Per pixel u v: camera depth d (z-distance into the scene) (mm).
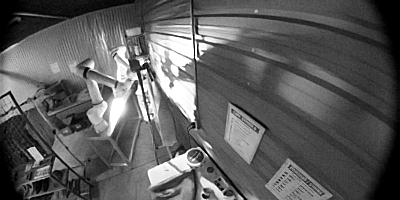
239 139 726
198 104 1091
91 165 1782
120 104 1941
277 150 501
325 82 282
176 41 1079
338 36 204
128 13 2578
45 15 938
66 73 2332
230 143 826
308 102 337
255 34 435
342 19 185
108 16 2371
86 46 2391
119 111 1789
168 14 1051
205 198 890
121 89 1248
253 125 592
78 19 2011
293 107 409
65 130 2223
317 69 297
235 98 663
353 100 212
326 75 277
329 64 249
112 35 2625
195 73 925
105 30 2484
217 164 1191
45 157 897
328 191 284
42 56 1808
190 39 874
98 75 1150
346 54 200
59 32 1873
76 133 2398
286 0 285
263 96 513
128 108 3189
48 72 2033
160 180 1031
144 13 1931
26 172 646
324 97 285
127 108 3190
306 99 341
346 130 235
